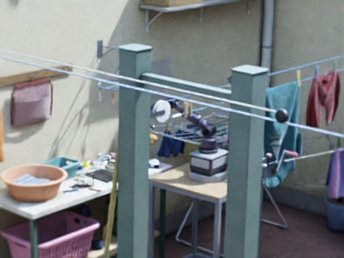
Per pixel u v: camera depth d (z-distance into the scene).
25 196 5.468
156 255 6.776
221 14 7.133
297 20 7.427
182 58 6.876
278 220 7.515
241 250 3.680
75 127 6.156
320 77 5.125
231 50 7.328
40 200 5.497
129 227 4.079
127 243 4.108
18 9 5.577
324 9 7.244
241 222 3.651
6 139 5.713
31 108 5.724
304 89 7.514
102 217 6.548
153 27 6.554
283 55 7.583
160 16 6.588
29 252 5.612
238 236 3.675
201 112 7.191
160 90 6.753
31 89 5.744
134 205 4.038
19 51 5.649
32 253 5.444
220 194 5.668
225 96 3.616
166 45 6.704
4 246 5.882
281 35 7.557
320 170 7.568
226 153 5.933
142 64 3.890
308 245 7.032
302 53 7.458
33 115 5.765
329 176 4.216
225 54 7.278
